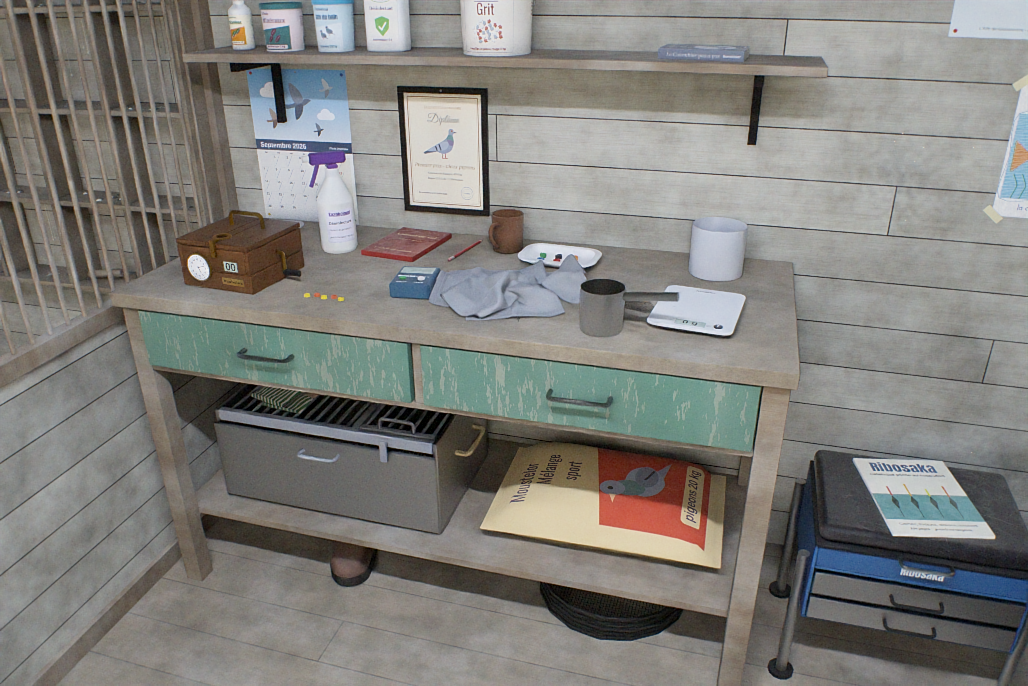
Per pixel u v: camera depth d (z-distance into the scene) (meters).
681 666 1.903
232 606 2.094
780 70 1.580
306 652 1.952
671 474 2.046
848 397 2.056
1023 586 1.588
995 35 1.630
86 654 1.942
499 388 1.621
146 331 1.834
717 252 1.800
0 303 1.618
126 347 1.987
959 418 1.994
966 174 1.758
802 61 1.649
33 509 1.759
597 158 1.984
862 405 2.055
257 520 2.084
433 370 1.649
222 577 2.195
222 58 1.917
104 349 1.916
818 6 1.705
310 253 2.036
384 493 1.996
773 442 1.510
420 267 1.828
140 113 1.936
